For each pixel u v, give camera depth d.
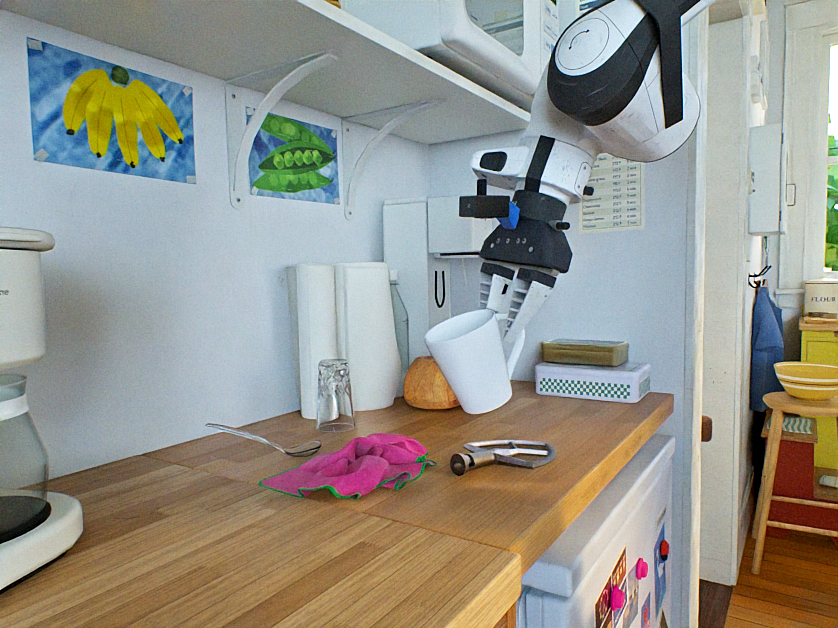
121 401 0.841
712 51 2.059
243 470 0.782
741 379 2.131
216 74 0.944
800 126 3.094
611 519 0.757
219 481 0.739
